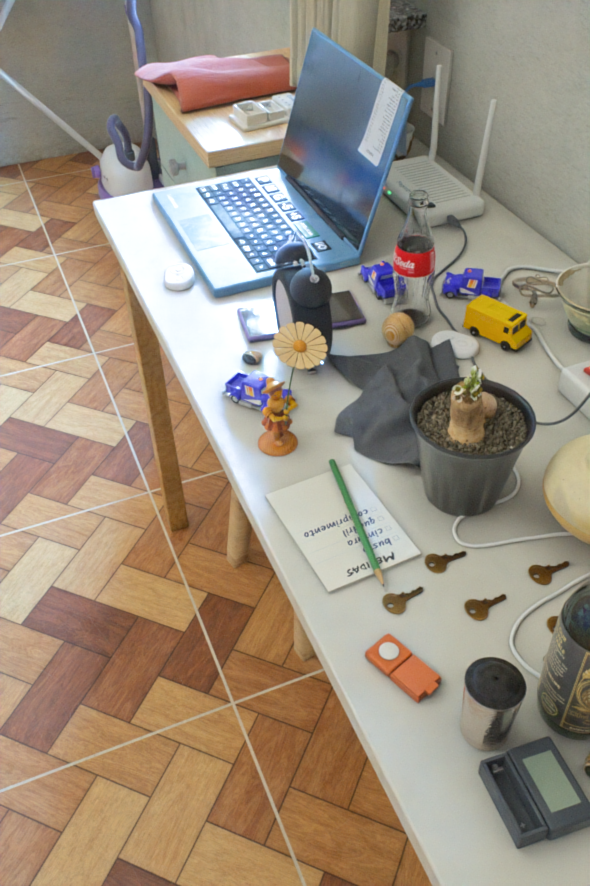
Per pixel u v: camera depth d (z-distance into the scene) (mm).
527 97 1229
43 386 2246
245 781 1436
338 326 1096
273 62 1731
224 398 1002
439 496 841
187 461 2019
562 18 1118
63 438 2091
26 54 3049
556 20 1130
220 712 1531
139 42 2302
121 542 1836
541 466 904
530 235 1267
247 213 1306
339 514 855
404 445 927
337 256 1207
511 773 642
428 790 648
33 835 1379
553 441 933
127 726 1516
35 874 1335
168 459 1717
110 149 2790
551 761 643
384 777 662
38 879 1330
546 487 801
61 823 1392
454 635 750
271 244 1234
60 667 1609
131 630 1667
